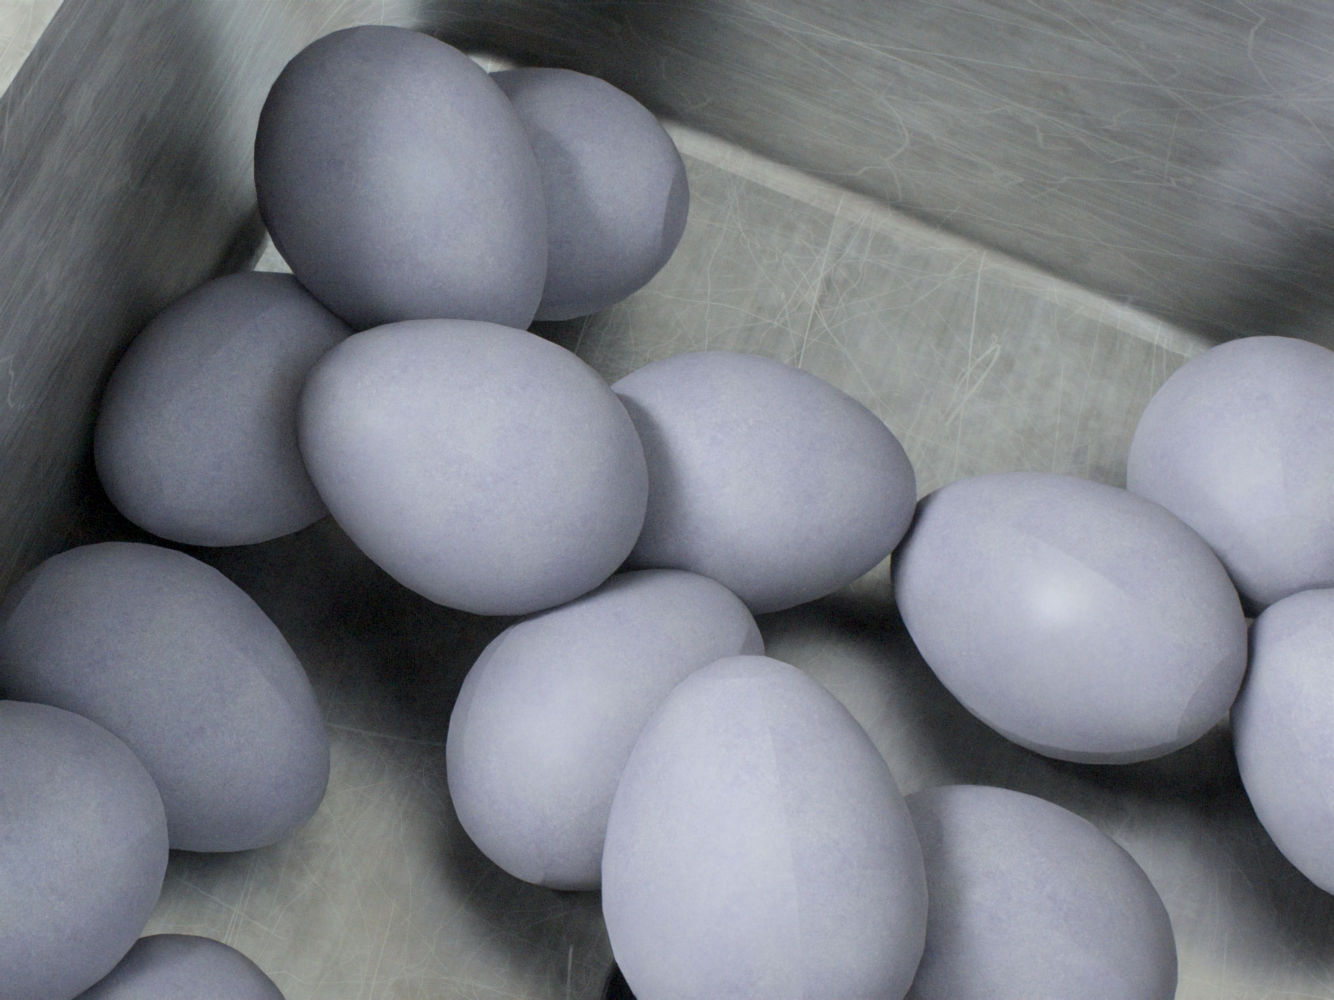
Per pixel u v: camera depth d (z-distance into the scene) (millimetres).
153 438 481
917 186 566
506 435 448
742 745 410
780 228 575
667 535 486
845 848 403
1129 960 433
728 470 480
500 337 461
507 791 457
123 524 531
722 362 496
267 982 443
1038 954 428
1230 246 537
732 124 578
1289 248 530
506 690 462
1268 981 491
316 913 491
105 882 415
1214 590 469
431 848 498
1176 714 468
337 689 514
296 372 486
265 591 525
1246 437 487
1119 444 550
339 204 473
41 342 448
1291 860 487
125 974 432
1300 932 496
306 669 516
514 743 456
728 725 412
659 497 485
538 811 454
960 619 486
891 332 562
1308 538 480
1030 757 512
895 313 565
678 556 487
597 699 452
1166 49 503
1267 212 525
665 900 411
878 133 559
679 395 489
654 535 487
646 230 518
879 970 405
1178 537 474
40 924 408
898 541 503
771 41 551
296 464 487
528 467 448
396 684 515
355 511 461
